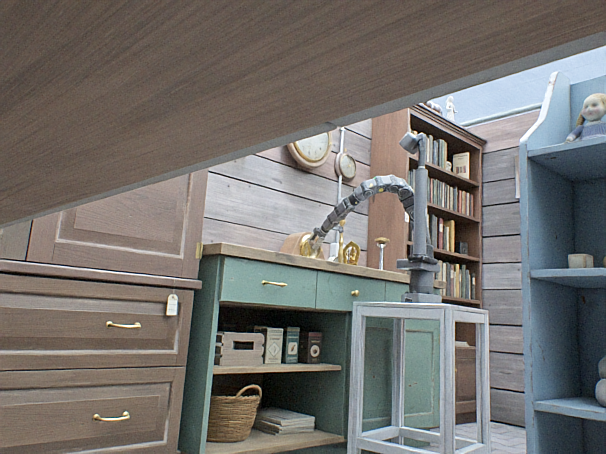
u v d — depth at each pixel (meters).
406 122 3.269
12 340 1.443
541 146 1.407
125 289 1.669
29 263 1.480
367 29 0.157
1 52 0.186
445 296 3.370
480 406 2.160
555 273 1.240
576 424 1.378
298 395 2.440
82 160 0.313
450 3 0.143
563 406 1.180
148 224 1.745
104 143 0.279
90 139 0.274
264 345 2.156
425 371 2.645
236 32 0.163
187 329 1.806
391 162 3.298
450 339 1.925
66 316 1.541
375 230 3.293
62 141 0.280
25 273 1.487
